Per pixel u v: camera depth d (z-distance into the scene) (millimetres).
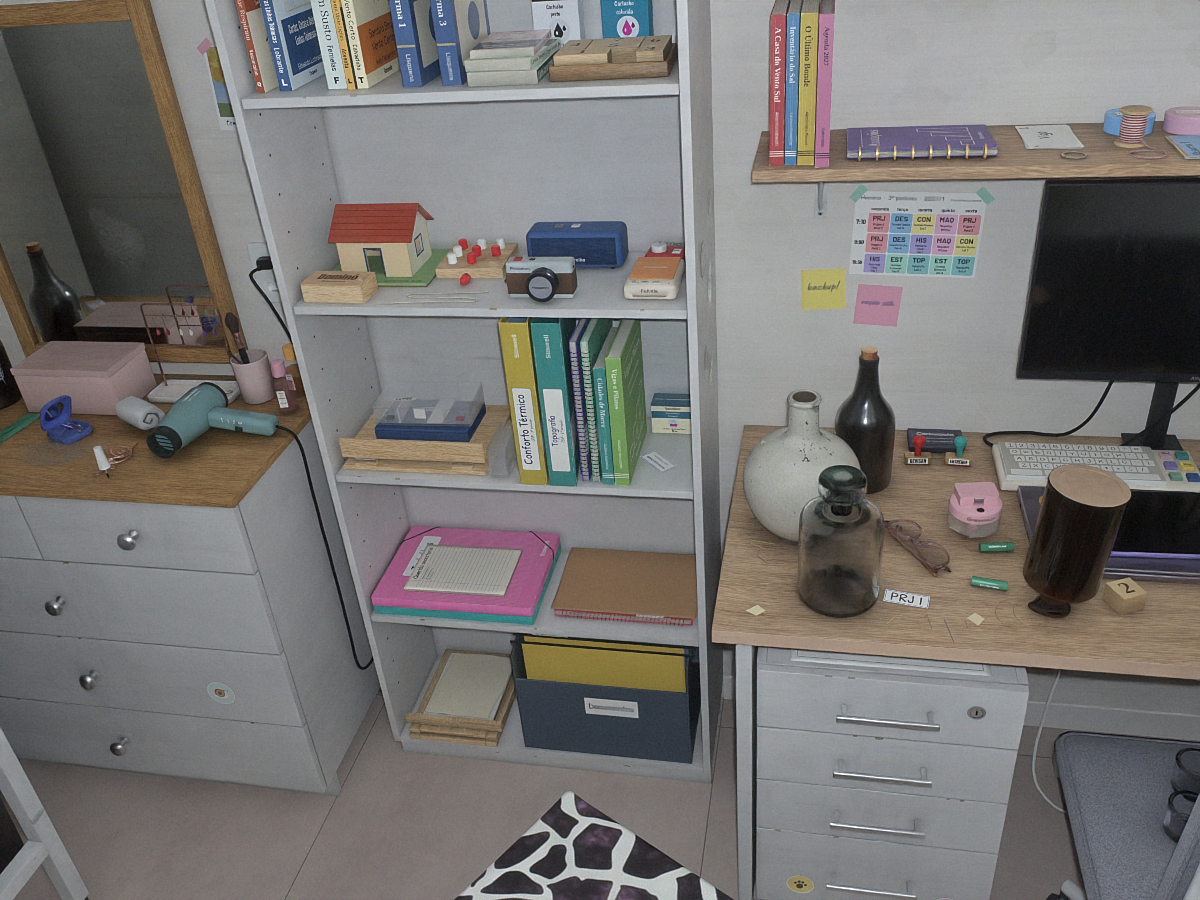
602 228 1744
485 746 2221
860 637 1460
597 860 1569
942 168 1462
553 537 2189
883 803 1689
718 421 2005
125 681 2082
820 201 1698
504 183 1812
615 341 1734
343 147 1836
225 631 1942
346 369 1939
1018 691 1512
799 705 1611
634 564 2125
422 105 1767
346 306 1714
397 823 2154
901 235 1742
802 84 1462
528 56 1479
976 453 1841
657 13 1615
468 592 2042
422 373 2057
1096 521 1336
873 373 1674
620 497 2122
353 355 1966
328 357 1867
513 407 1750
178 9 1784
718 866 2007
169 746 2168
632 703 2074
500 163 1795
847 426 1708
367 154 1834
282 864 2089
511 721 2275
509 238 1866
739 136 1710
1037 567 1418
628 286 1633
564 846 1596
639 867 1553
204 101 1864
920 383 1879
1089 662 1396
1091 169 1423
